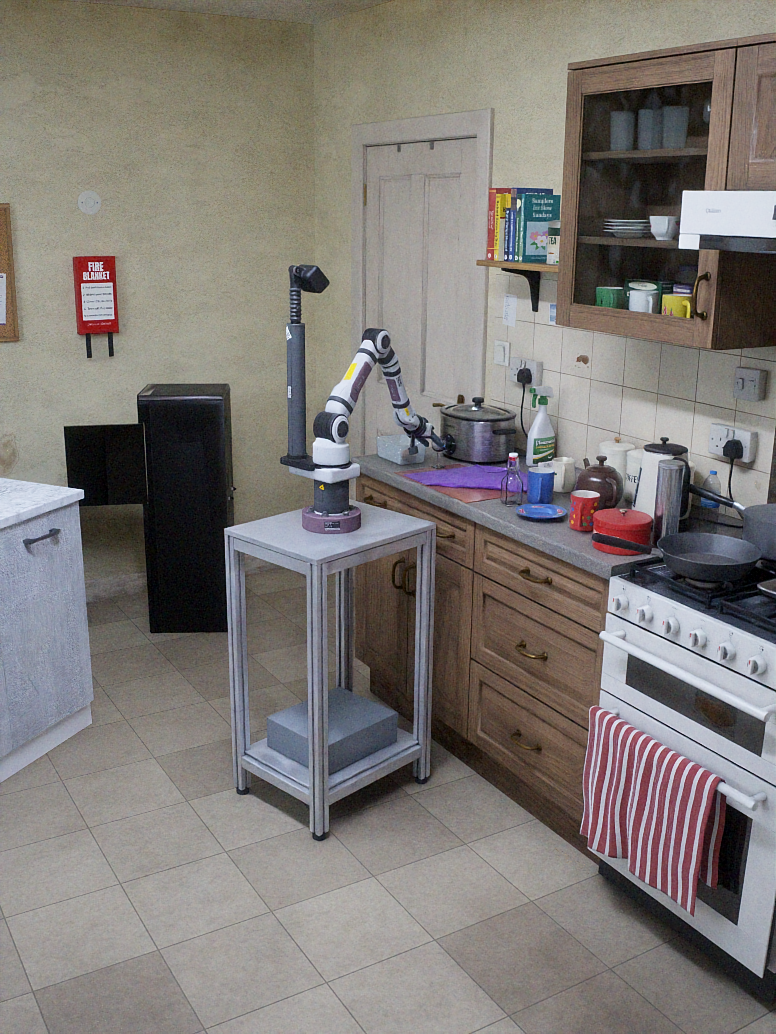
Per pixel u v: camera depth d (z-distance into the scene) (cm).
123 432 416.8
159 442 421.5
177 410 418.3
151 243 453.4
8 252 422.1
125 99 432.4
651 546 271.4
